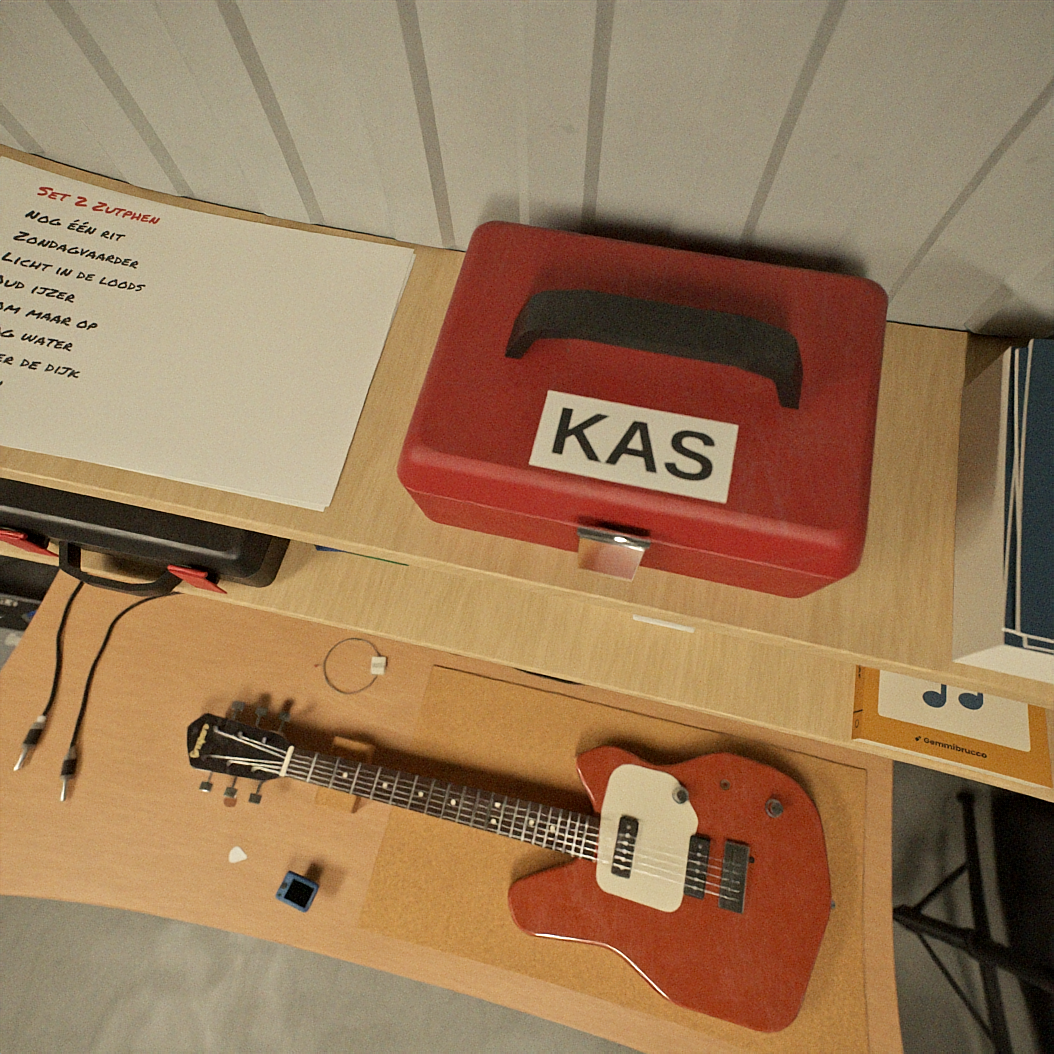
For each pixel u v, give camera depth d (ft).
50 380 1.558
